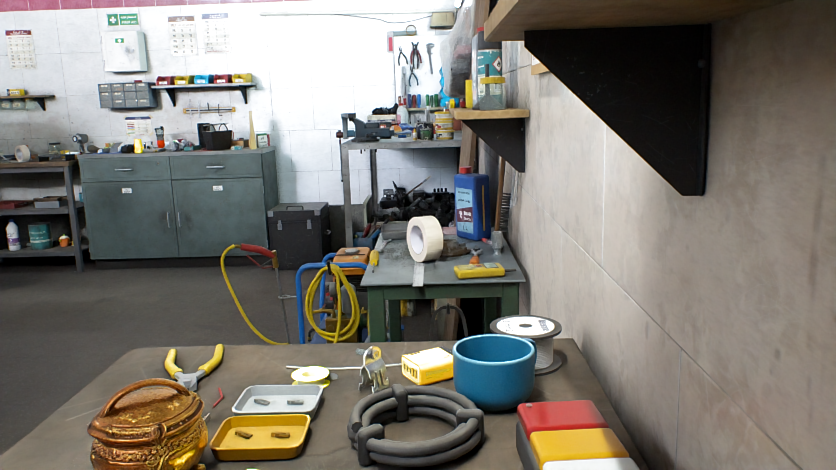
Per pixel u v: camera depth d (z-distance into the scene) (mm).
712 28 538
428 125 3947
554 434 649
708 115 550
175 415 651
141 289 4752
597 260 948
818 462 402
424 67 5394
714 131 539
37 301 4536
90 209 5234
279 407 848
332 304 3193
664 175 565
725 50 515
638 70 549
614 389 873
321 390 858
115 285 4882
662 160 563
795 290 423
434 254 1816
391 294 1668
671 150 561
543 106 1381
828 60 381
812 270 403
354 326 2591
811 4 396
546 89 1339
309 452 742
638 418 769
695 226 584
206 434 695
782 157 434
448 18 5229
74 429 814
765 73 454
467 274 1653
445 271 1742
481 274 1658
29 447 774
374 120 5287
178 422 648
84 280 5055
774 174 445
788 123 426
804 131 408
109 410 649
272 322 3942
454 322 2479
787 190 429
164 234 5260
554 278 1305
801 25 408
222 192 5184
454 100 4980
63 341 3733
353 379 933
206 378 953
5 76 5503
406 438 766
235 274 5088
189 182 5175
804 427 417
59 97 5526
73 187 5203
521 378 803
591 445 627
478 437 727
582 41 546
